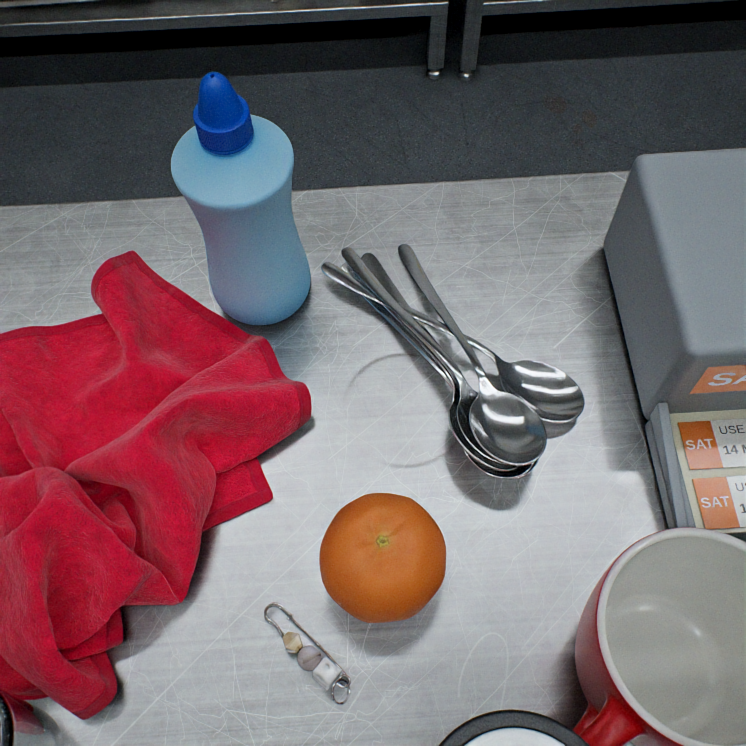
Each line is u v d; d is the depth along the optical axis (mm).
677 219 441
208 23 1694
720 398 452
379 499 412
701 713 398
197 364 497
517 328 510
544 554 443
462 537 448
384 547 394
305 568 441
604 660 334
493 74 1868
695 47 1899
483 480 463
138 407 482
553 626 426
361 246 540
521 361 489
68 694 390
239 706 410
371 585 388
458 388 467
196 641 424
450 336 508
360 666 418
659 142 1767
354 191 562
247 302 483
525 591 434
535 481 463
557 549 444
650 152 1754
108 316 489
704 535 357
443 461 469
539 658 418
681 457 453
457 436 443
